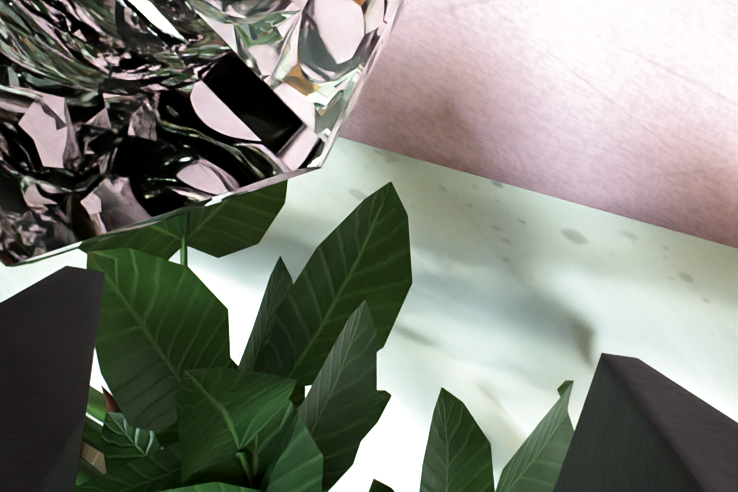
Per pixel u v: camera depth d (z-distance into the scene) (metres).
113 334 0.300
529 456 0.387
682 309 0.373
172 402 0.319
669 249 0.357
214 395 0.289
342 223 0.333
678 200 0.342
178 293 0.309
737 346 0.374
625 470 0.068
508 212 0.373
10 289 0.539
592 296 0.385
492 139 0.354
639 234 0.358
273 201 0.372
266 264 0.443
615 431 0.070
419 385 0.458
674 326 0.379
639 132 0.331
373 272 0.342
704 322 0.373
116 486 0.321
